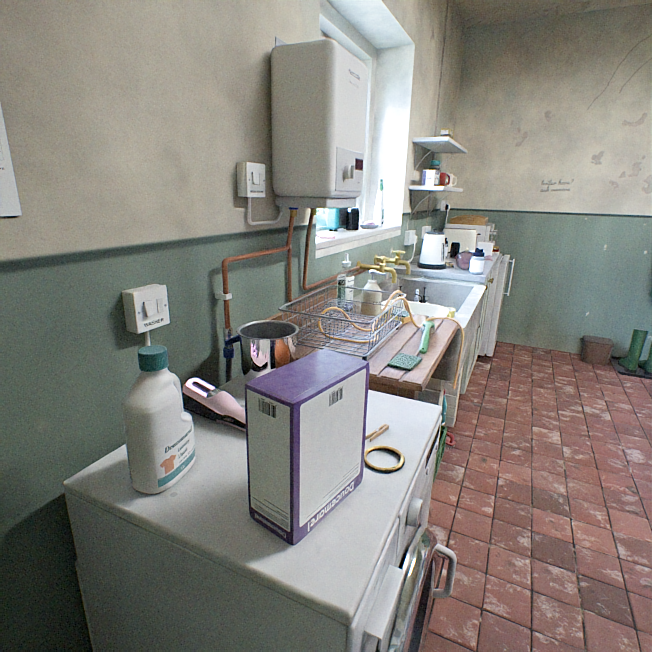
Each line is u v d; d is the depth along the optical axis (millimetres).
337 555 597
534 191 3607
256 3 1082
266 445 590
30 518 744
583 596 1479
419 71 2491
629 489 2032
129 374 894
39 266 693
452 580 1035
